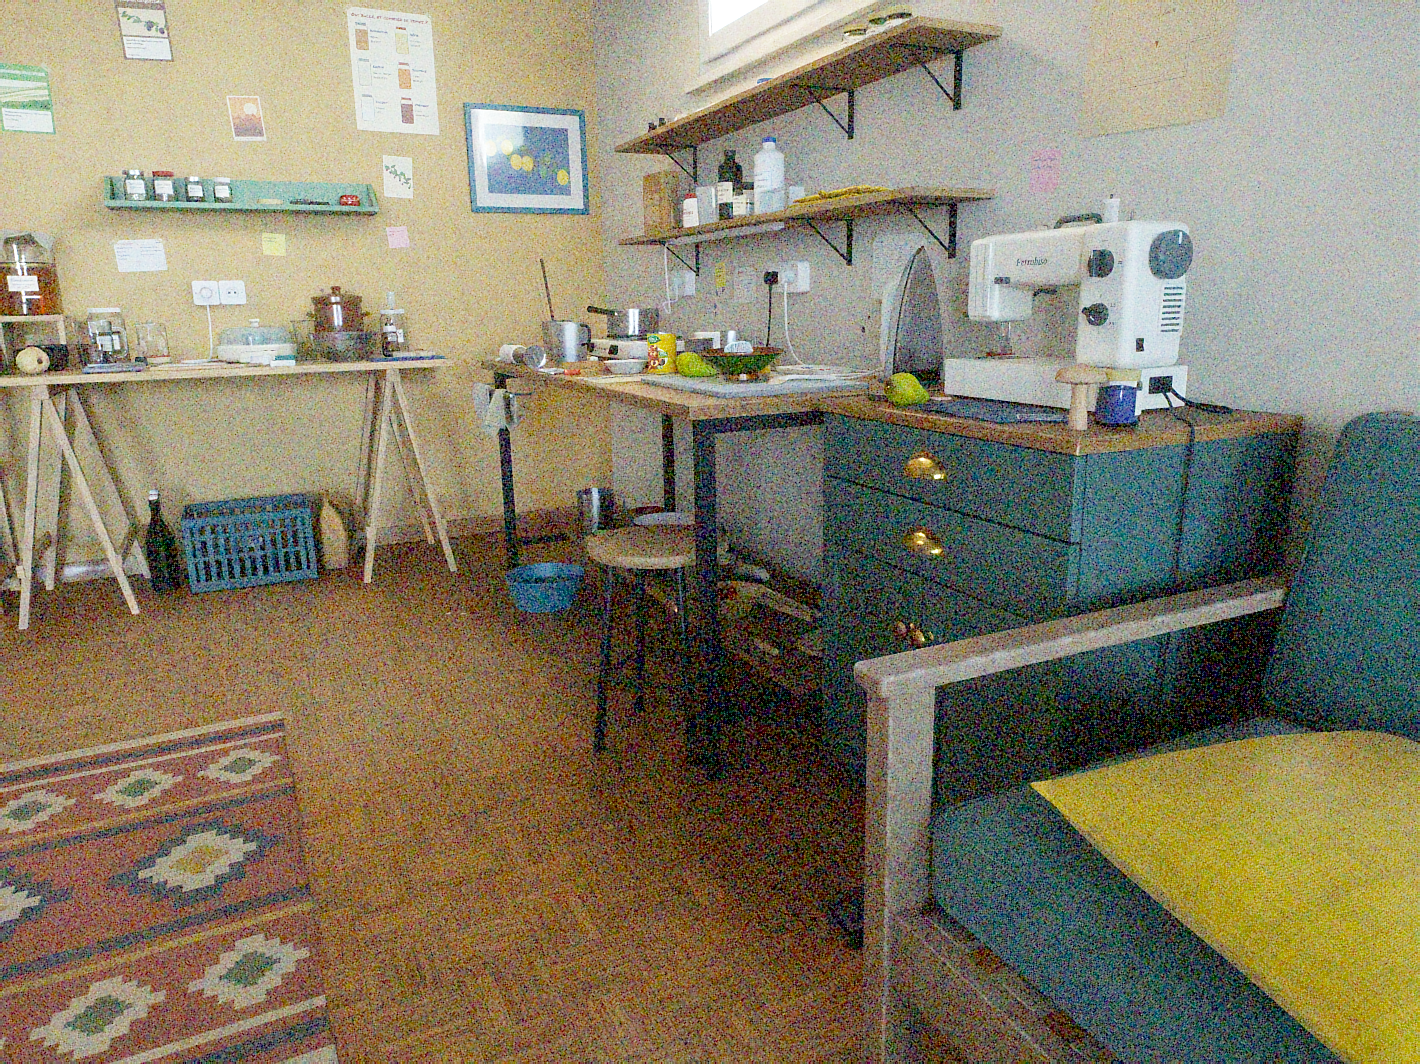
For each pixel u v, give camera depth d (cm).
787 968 139.1
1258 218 146.6
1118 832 85.4
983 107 196.2
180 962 141.7
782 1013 130.4
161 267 339.3
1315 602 121.0
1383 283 131.7
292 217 354.2
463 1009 132.2
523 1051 124.6
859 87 233.0
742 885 159.0
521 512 413.4
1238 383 152.7
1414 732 108.9
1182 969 79.4
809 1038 125.9
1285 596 126.3
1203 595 124.1
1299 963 67.4
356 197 353.1
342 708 232.0
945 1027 101.3
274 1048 124.9
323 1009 131.7
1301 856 74.2
